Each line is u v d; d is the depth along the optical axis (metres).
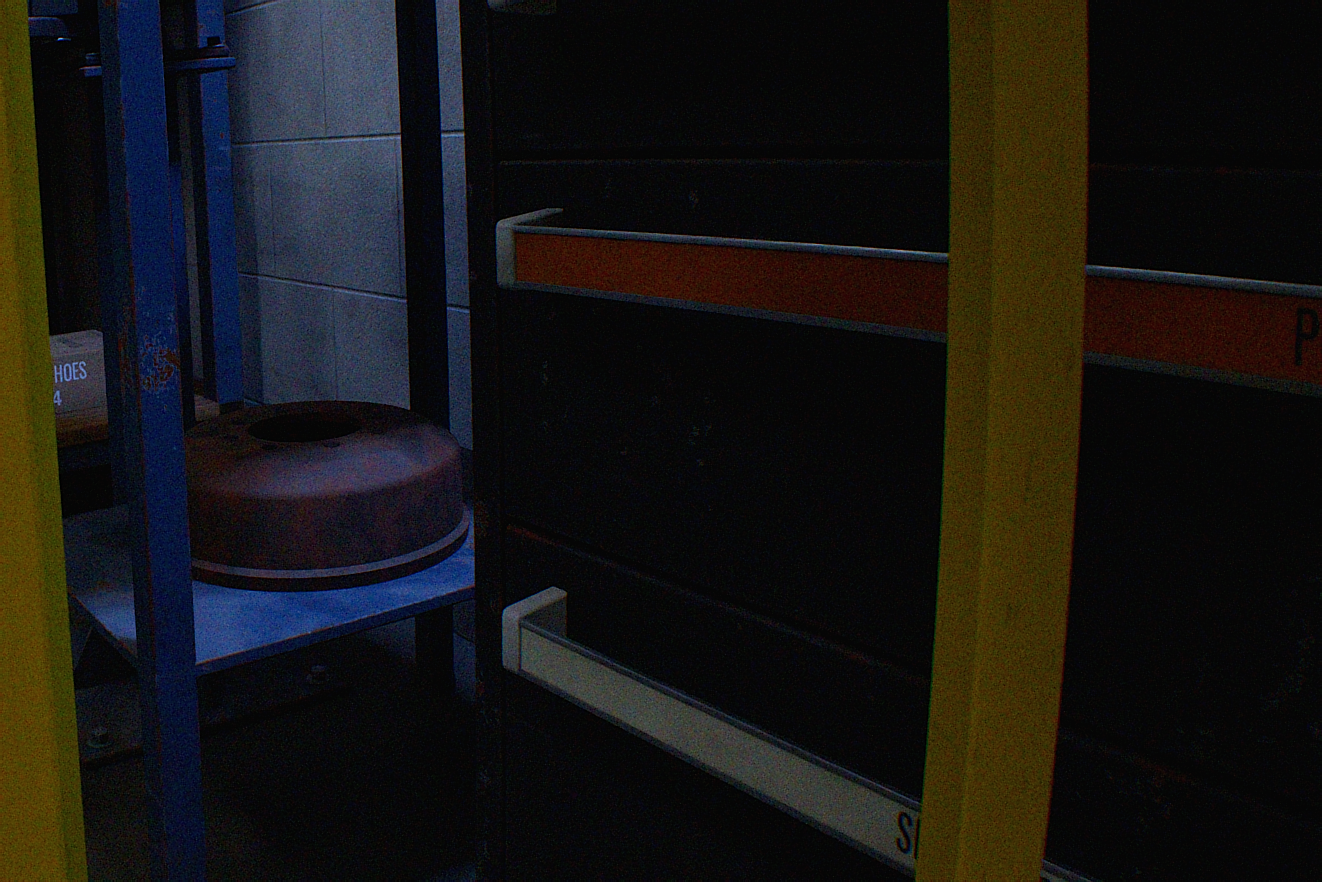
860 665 0.530
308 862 1.271
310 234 2.083
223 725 1.577
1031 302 0.292
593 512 0.691
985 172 0.295
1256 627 0.362
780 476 0.565
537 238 0.656
